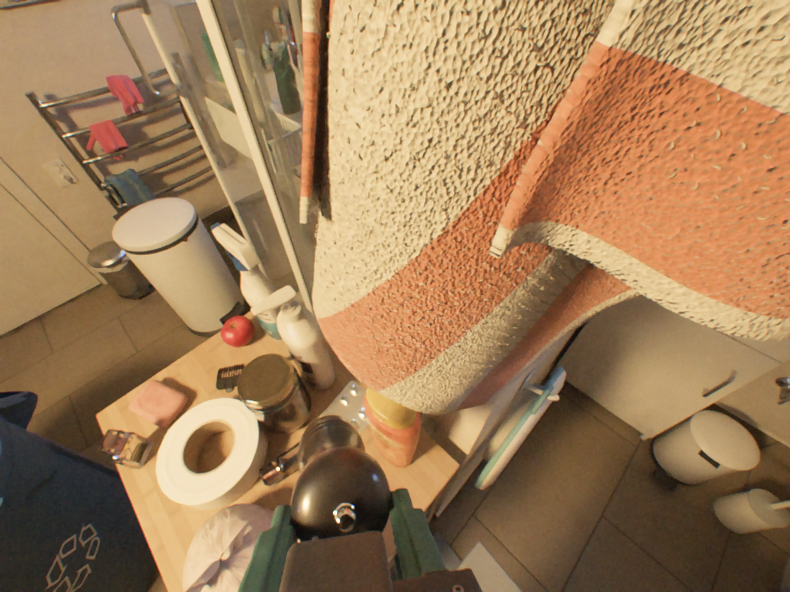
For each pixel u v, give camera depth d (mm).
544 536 1121
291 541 164
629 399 1206
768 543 1082
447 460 557
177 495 496
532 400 652
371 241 151
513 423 632
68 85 1451
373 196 135
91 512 894
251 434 547
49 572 760
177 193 1988
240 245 531
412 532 160
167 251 1310
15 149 1441
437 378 225
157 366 1602
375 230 146
